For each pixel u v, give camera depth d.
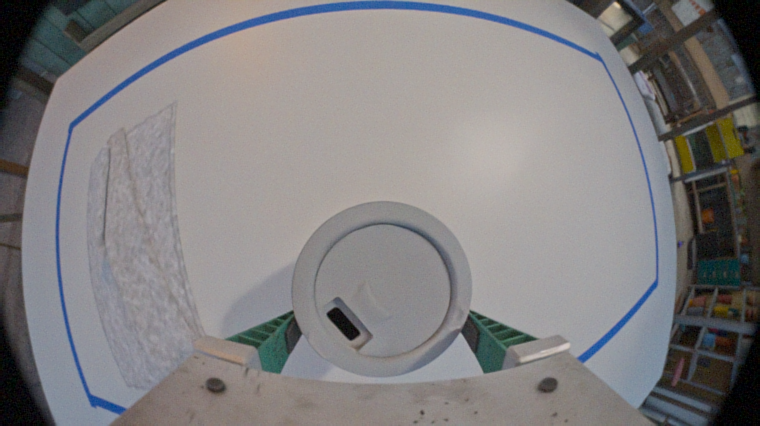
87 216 0.188
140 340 0.169
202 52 0.251
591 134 0.316
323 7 0.282
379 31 0.285
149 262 0.200
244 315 0.222
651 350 0.298
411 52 0.285
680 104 1.037
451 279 0.132
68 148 0.187
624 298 0.289
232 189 0.237
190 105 0.241
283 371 0.218
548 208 0.280
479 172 0.272
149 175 0.219
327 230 0.125
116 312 0.182
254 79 0.255
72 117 0.193
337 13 0.283
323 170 0.251
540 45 0.331
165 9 0.253
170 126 0.230
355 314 0.125
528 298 0.261
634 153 0.343
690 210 1.721
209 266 0.223
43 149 0.165
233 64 0.255
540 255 0.270
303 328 0.117
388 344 0.125
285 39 0.267
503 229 0.267
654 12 1.373
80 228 0.185
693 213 1.766
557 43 0.346
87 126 0.203
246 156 0.243
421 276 0.132
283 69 0.261
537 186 0.282
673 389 0.744
